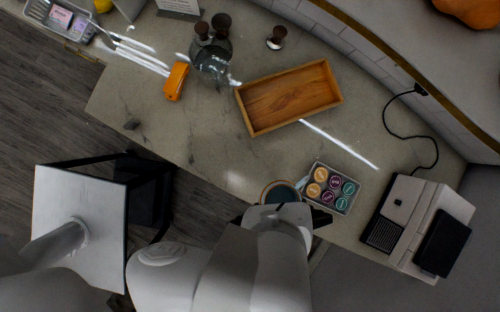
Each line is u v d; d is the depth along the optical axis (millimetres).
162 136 663
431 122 717
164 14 630
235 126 681
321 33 647
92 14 679
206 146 678
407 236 545
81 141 1469
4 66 1358
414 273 509
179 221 1586
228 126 680
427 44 261
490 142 302
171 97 628
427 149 755
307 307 130
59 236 555
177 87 603
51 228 664
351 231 745
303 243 232
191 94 662
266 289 130
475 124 286
